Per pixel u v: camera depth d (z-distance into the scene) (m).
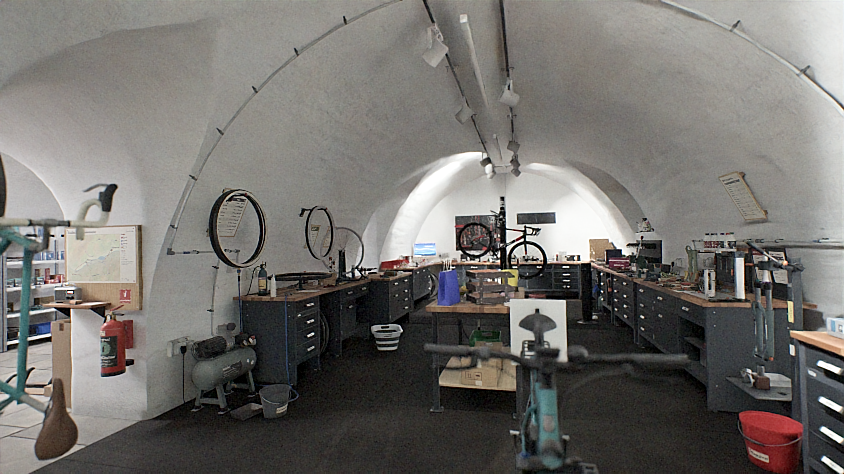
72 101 2.823
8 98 2.832
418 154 6.502
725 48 2.511
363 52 3.358
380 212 8.234
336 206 5.662
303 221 5.050
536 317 1.798
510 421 3.024
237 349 3.554
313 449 2.670
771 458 2.325
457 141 6.658
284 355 3.923
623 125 4.478
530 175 10.063
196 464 2.522
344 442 2.755
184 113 2.945
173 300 3.407
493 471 2.373
